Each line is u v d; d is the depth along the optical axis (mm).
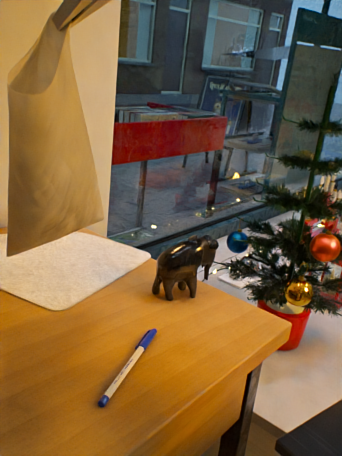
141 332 624
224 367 574
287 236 1154
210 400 547
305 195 1090
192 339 622
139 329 630
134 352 582
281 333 666
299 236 1120
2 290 688
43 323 621
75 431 458
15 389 503
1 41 807
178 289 748
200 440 630
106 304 682
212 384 542
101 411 485
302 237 1165
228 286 1471
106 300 692
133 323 642
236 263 1189
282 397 1013
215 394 553
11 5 803
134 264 812
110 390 503
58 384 516
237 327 661
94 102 996
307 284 984
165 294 708
